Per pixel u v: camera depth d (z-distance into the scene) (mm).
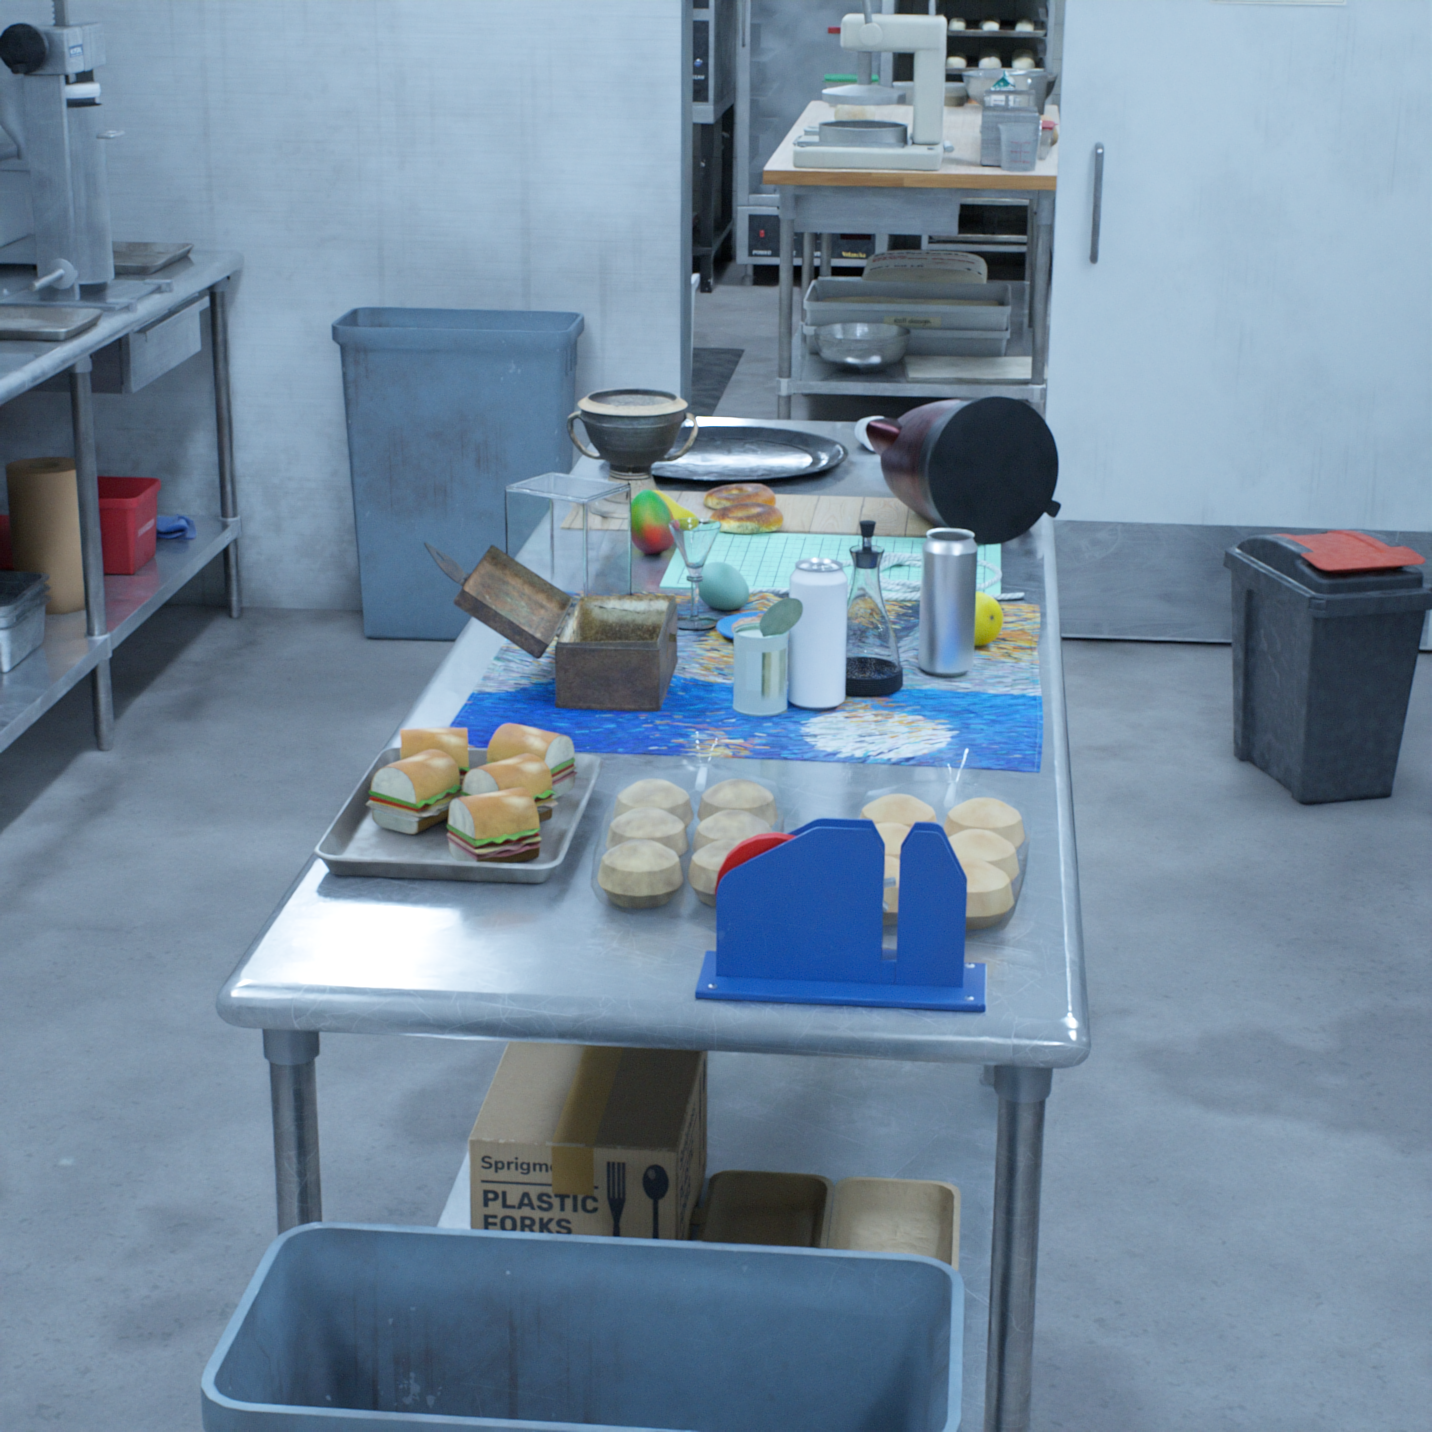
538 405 6175
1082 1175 3895
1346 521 6303
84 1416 3285
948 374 8246
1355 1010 4449
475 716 3039
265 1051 2386
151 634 6459
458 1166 3906
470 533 6303
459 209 6327
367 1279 2199
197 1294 3559
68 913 4801
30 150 5510
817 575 3014
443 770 2693
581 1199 3046
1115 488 6332
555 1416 2212
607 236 6313
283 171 6339
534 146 6263
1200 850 5143
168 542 6300
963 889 2289
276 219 6377
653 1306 2175
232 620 6578
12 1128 4008
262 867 5020
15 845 5118
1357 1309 3547
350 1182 3857
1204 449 6282
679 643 3317
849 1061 3673
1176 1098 4134
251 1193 3823
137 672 6169
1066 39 6020
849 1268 2159
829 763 2898
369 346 6159
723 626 3348
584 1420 2210
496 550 3221
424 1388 2217
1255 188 6083
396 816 2676
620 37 6165
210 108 6309
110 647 5579
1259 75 6004
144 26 6264
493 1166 3044
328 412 6515
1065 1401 3333
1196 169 6082
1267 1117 4075
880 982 2325
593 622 3239
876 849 2286
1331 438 6245
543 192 6295
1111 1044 4316
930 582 3158
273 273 6420
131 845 5123
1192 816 5321
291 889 2546
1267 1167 3923
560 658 3048
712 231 11199
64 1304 3533
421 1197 3816
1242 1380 3382
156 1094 4119
